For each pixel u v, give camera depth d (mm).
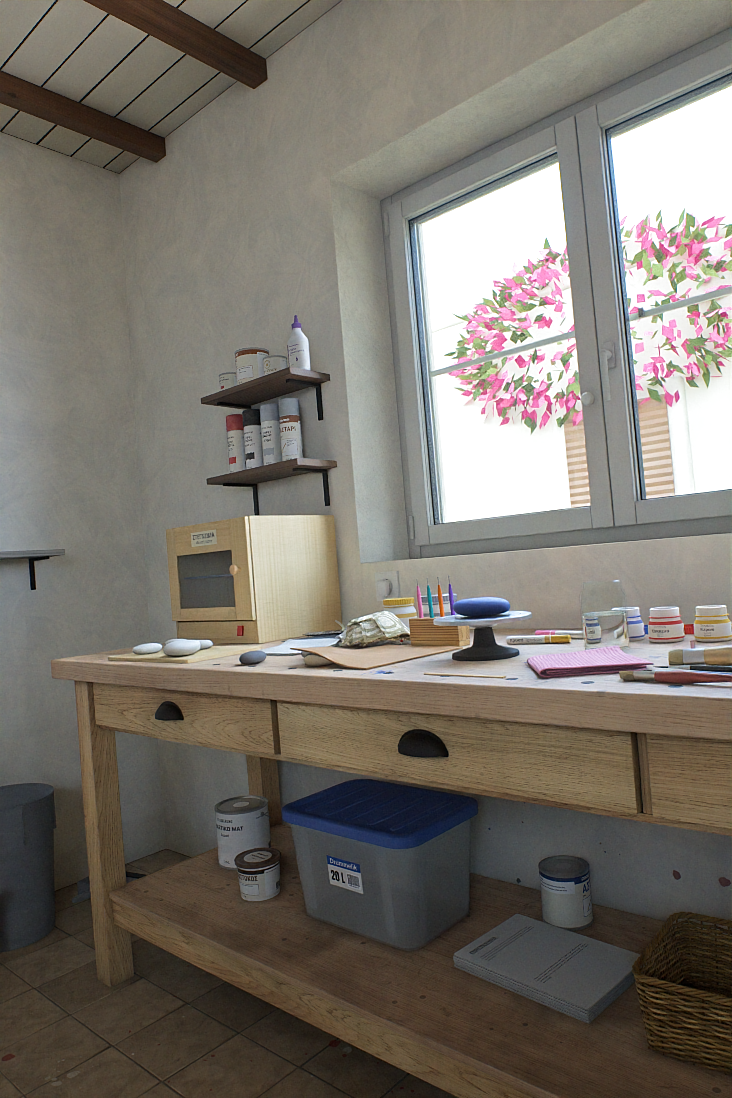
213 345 2607
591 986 1305
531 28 1754
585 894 1564
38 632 2608
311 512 2306
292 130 2310
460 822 1611
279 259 2367
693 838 1566
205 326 2634
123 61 2333
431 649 1508
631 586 1641
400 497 2337
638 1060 1137
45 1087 1543
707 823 922
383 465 2288
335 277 2207
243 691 1436
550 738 1065
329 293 2225
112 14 2038
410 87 1999
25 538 2600
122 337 2945
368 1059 1565
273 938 1624
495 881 1823
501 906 1689
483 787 1143
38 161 2736
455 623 1308
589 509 1920
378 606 2135
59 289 2763
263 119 2398
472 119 1969
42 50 2248
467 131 2024
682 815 943
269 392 2316
